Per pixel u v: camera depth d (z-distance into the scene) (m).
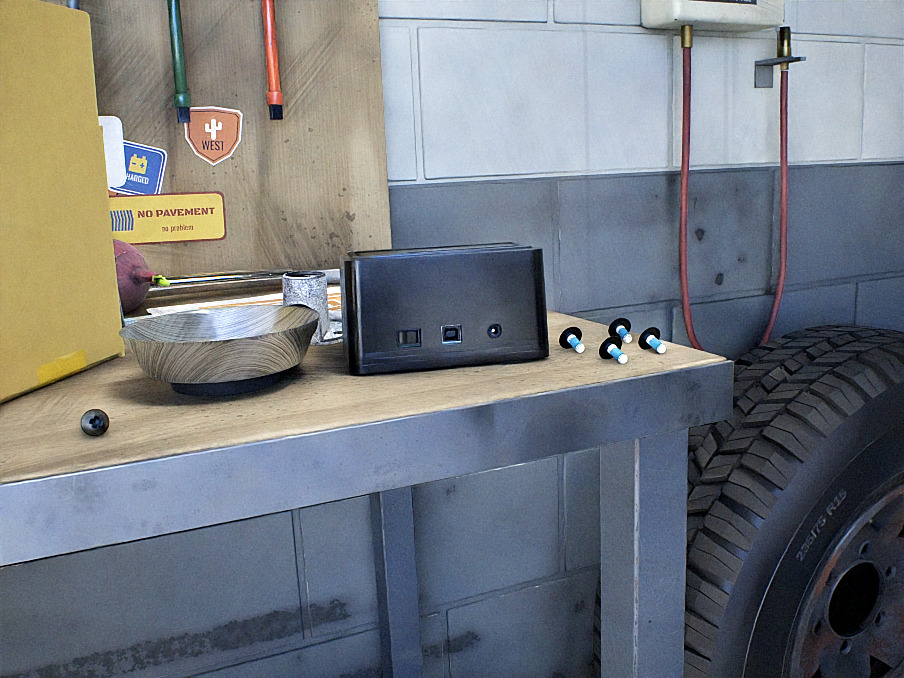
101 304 0.597
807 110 1.371
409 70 1.086
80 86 0.568
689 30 1.187
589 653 1.374
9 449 0.419
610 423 0.509
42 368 0.535
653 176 1.269
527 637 1.317
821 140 1.394
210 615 1.099
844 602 1.620
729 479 0.961
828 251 1.442
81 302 0.574
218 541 1.087
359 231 1.054
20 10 0.507
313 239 1.032
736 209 1.344
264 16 0.929
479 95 1.131
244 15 0.954
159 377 0.492
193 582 1.082
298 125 1.001
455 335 0.551
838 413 0.958
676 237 1.304
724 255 1.349
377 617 1.202
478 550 1.252
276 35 0.973
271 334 0.483
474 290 0.538
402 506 1.094
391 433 0.451
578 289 1.247
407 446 0.456
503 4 1.122
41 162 0.531
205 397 0.502
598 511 1.331
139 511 0.403
